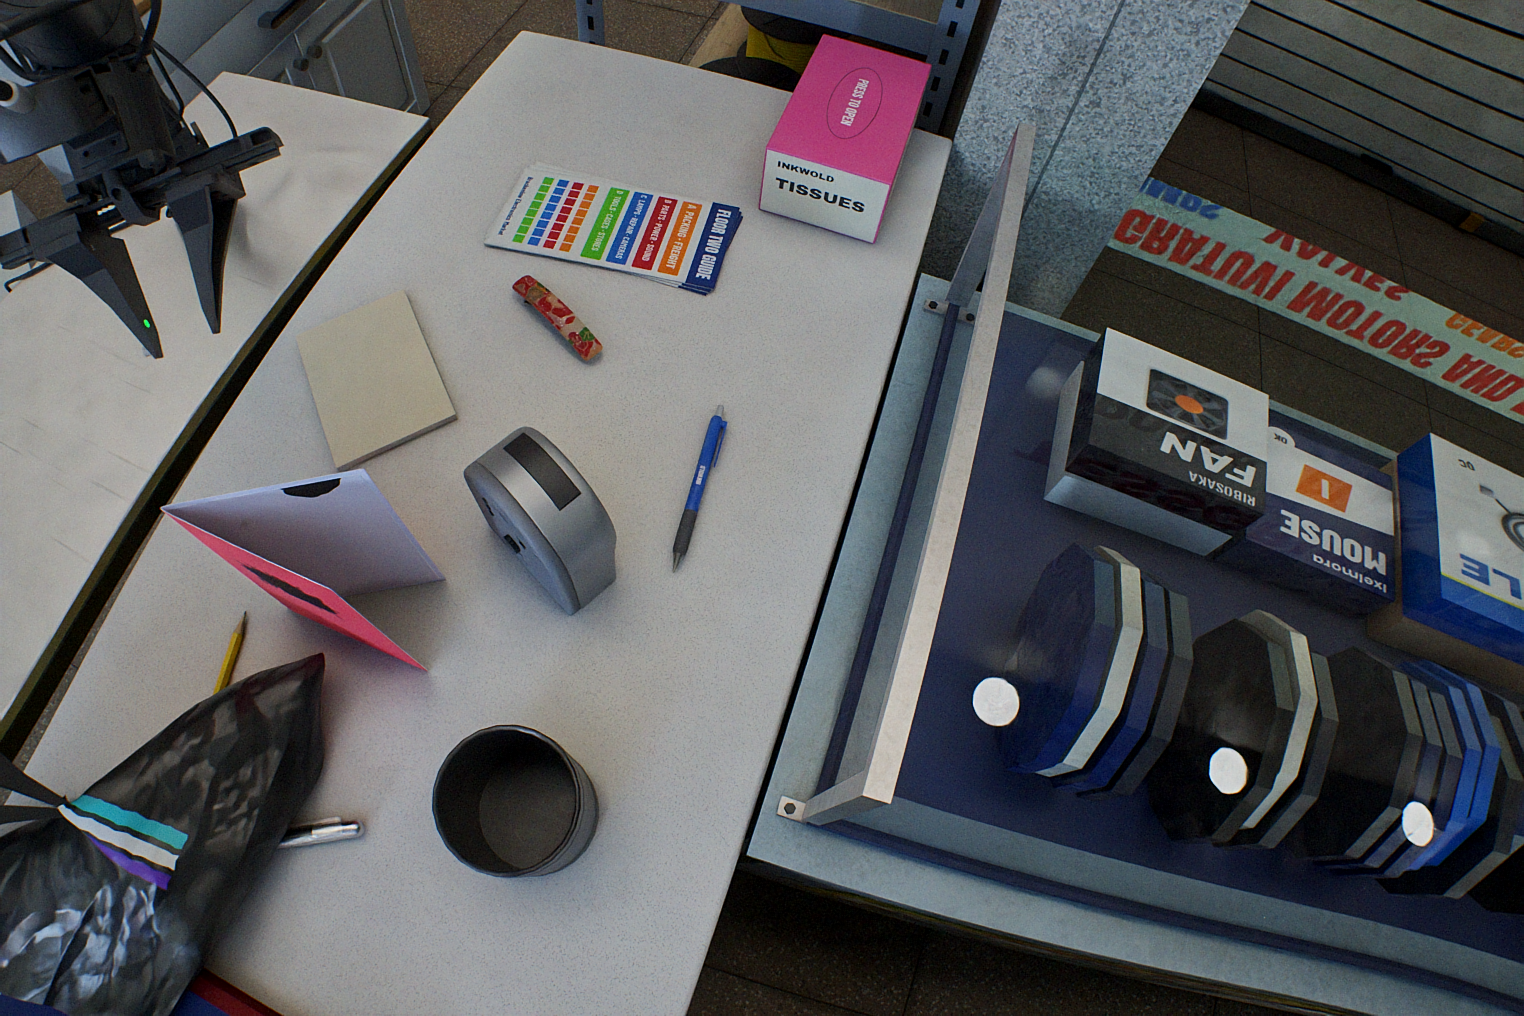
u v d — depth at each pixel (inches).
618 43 90.26
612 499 23.12
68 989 14.97
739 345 25.87
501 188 28.25
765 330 26.23
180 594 20.59
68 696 18.85
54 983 14.87
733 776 19.98
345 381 23.78
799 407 25.01
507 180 28.46
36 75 12.36
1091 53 26.22
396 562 19.90
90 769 18.09
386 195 27.78
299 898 17.49
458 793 17.06
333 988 16.64
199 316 29.03
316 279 31.72
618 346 25.49
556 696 20.50
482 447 23.52
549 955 17.63
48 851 14.74
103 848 14.80
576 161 29.12
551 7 93.15
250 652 20.12
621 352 25.40
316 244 31.02
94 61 12.68
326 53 64.04
